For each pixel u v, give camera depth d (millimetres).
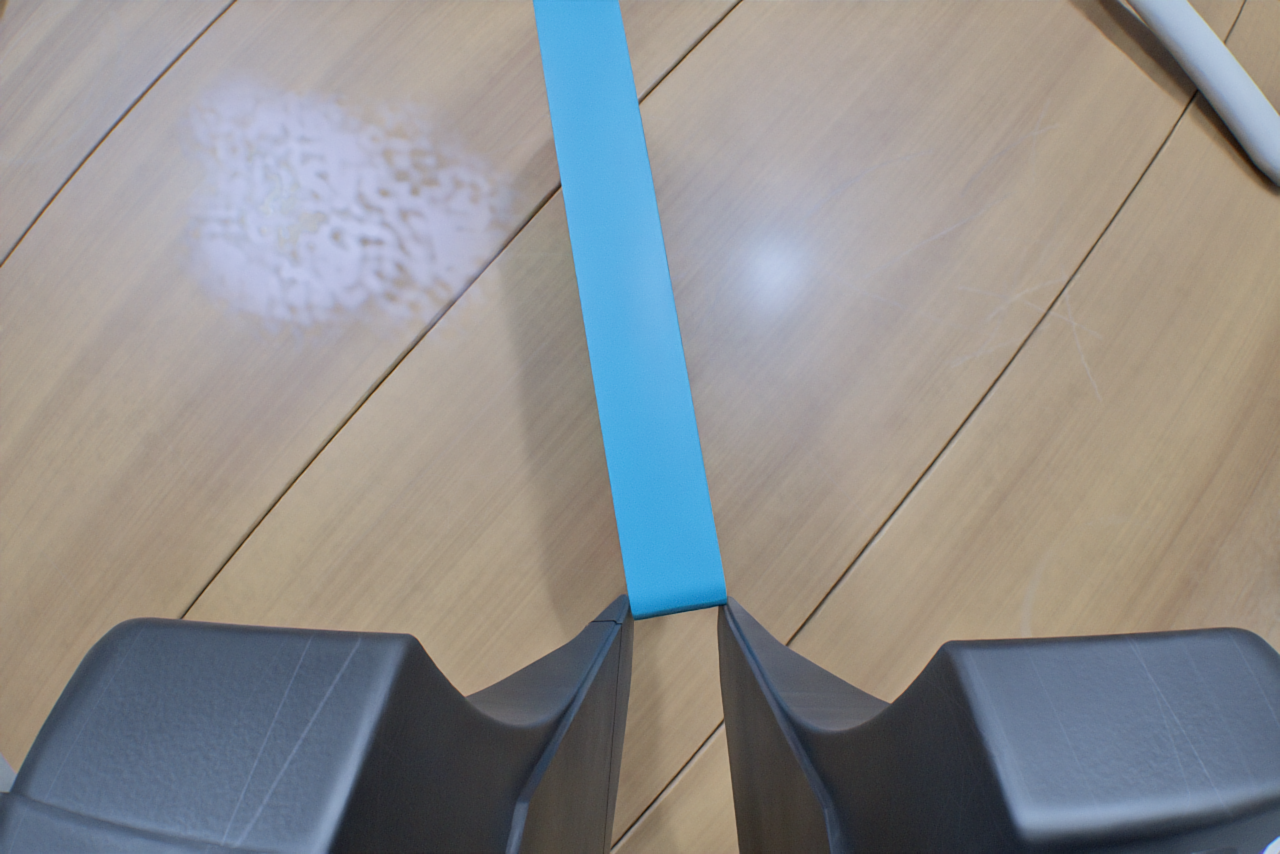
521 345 209
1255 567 200
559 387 207
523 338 209
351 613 200
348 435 206
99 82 221
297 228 214
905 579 200
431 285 211
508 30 221
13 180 217
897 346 209
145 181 216
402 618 199
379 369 208
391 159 216
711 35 221
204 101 219
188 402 207
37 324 210
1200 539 201
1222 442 205
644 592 124
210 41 222
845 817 50
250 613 200
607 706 102
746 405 207
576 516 203
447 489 204
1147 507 203
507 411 207
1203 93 211
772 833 78
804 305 210
